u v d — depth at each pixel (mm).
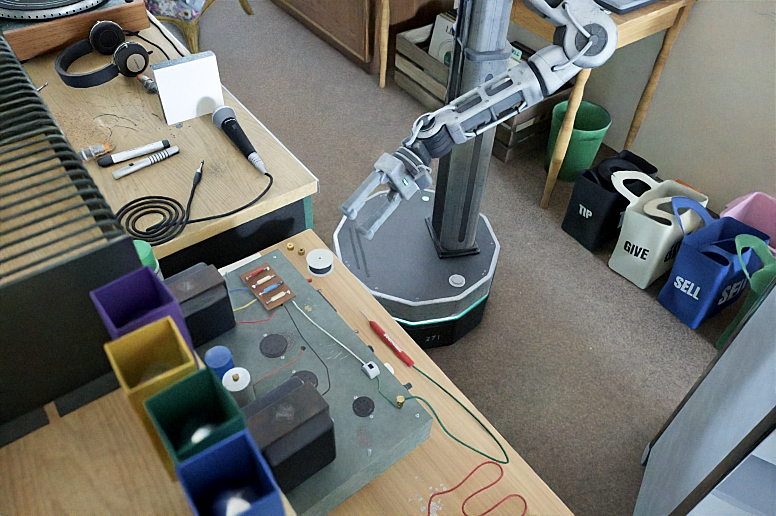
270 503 302
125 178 1152
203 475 325
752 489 1012
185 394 349
